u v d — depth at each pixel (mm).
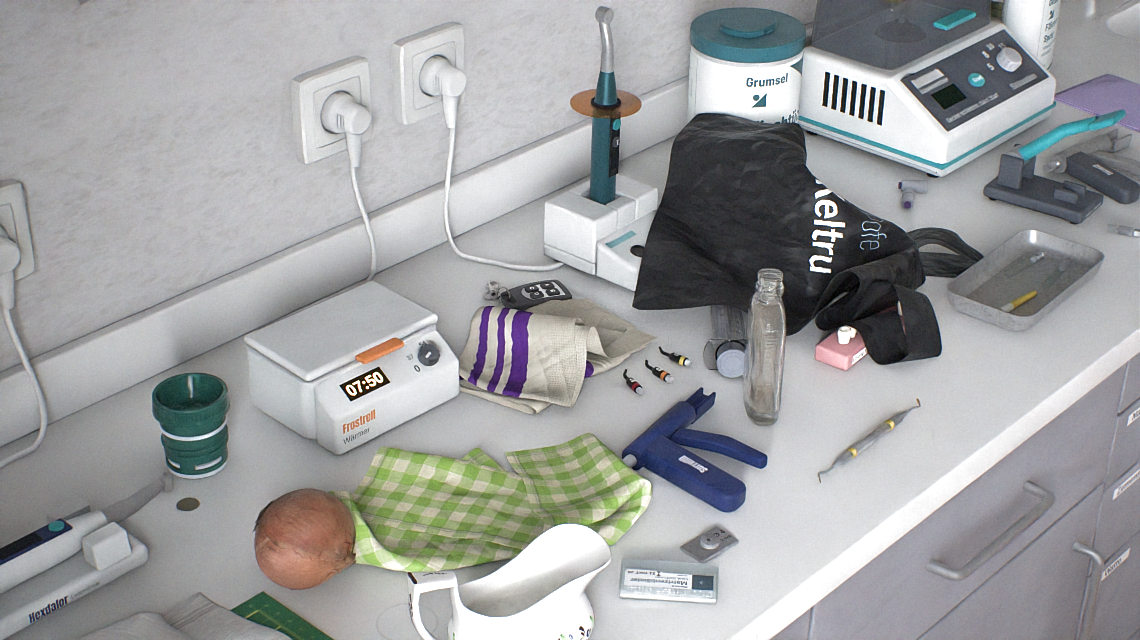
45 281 1485
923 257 1795
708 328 1672
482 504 1415
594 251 1734
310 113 1619
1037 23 2134
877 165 1981
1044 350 1644
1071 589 1854
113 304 1546
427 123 1756
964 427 1533
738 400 1566
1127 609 2015
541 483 1443
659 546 1386
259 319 1658
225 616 1299
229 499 1433
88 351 1523
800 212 1730
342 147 1663
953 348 1646
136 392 1567
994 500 1620
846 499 1441
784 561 1371
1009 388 1588
